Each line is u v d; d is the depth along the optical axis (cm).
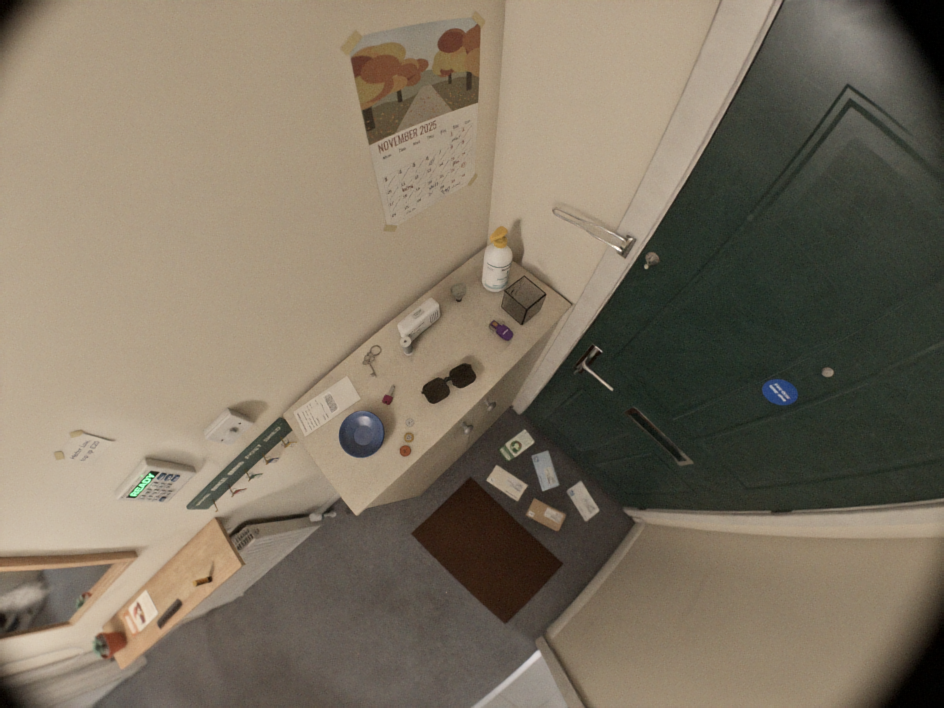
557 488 163.4
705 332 52.9
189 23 14.9
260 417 66.9
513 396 149.5
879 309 21.5
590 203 56.1
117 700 82.1
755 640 42.6
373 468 64.9
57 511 29.3
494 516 157.9
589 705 65.7
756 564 61.9
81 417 28.9
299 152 34.9
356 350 77.5
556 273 79.5
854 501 35.0
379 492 62.7
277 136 31.0
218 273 37.7
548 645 114.6
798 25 12.4
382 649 125.8
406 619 134.0
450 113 47.4
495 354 75.9
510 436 177.6
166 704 91.0
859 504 33.9
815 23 10.9
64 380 24.6
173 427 46.4
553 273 80.4
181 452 51.5
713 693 39.5
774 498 57.6
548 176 59.0
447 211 68.7
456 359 75.6
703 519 91.9
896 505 25.3
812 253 27.4
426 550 151.2
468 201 71.6
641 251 55.3
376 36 28.8
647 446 98.0
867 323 23.8
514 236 81.9
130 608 58.1
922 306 15.7
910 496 22.3
